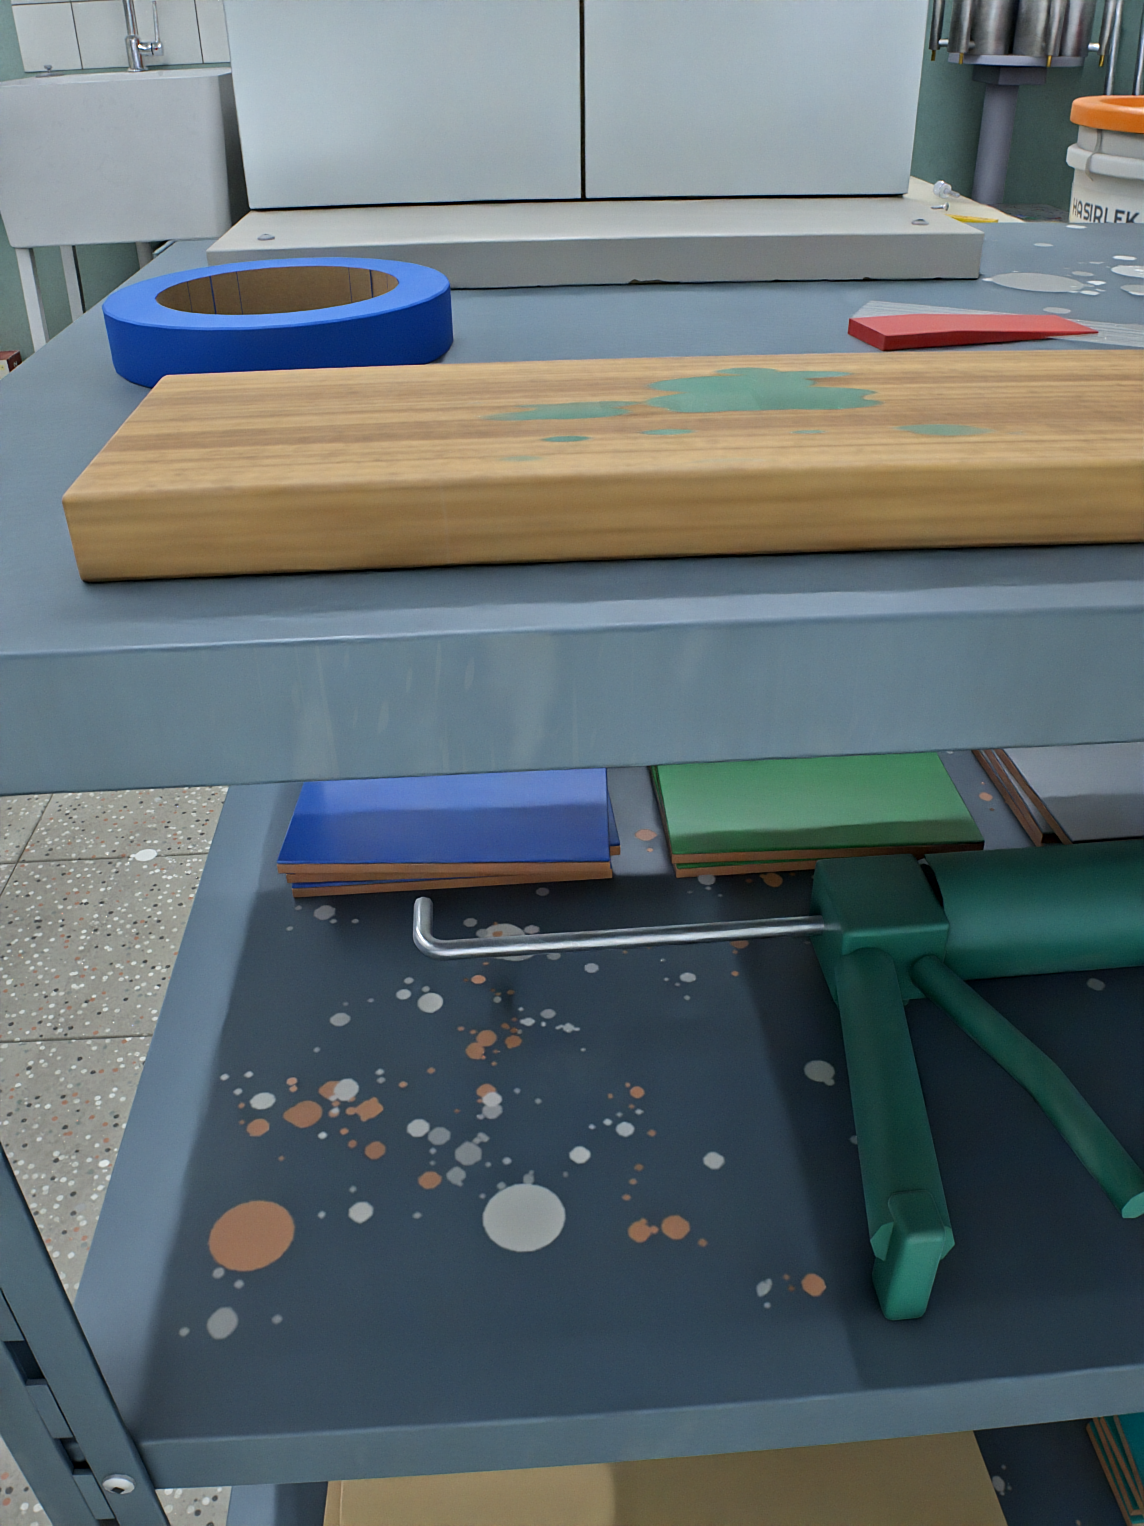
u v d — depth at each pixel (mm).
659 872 571
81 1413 326
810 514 231
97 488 222
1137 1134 434
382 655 210
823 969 491
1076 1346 365
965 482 229
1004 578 225
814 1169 425
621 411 255
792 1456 549
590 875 566
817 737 225
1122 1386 364
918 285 457
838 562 232
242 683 211
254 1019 491
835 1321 375
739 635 212
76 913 1482
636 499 227
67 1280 1049
